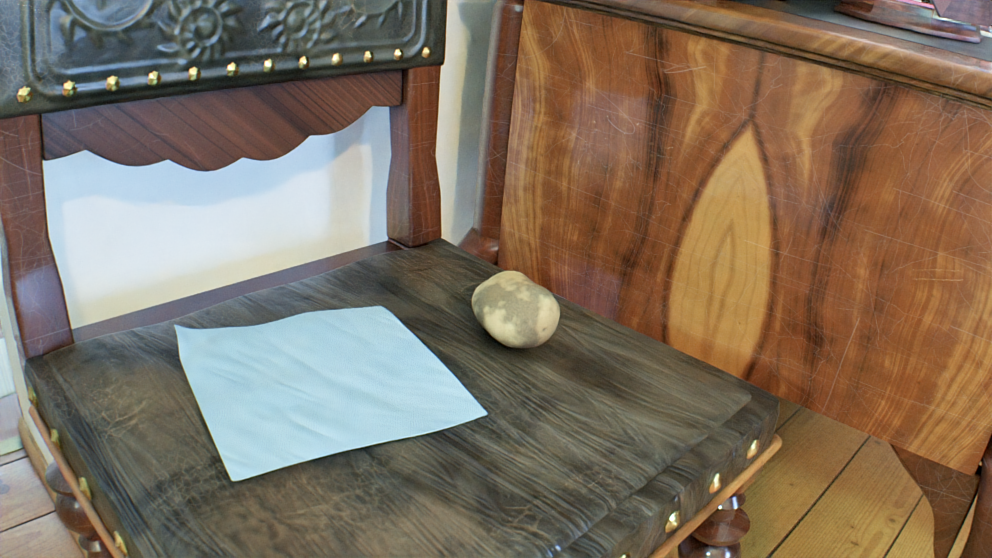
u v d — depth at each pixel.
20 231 0.442
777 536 1.112
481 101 0.991
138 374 0.468
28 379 0.450
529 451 0.494
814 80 0.650
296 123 0.647
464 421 0.509
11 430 0.930
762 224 0.700
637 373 0.614
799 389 0.707
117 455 0.394
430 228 0.794
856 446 1.369
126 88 0.490
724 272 0.730
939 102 0.595
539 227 0.849
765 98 0.678
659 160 0.748
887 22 0.812
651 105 0.743
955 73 0.571
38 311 0.457
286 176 0.773
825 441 1.374
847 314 0.669
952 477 0.636
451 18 0.907
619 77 0.758
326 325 0.578
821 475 1.274
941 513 0.646
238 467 0.409
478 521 0.418
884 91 0.618
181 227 0.679
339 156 0.827
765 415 0.591
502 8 0.821
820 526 1.144
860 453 1.349
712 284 0.740
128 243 0.632
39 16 0.419
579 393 0.562
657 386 0.601
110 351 0.482
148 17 0.489
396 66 0.711
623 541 0.439
